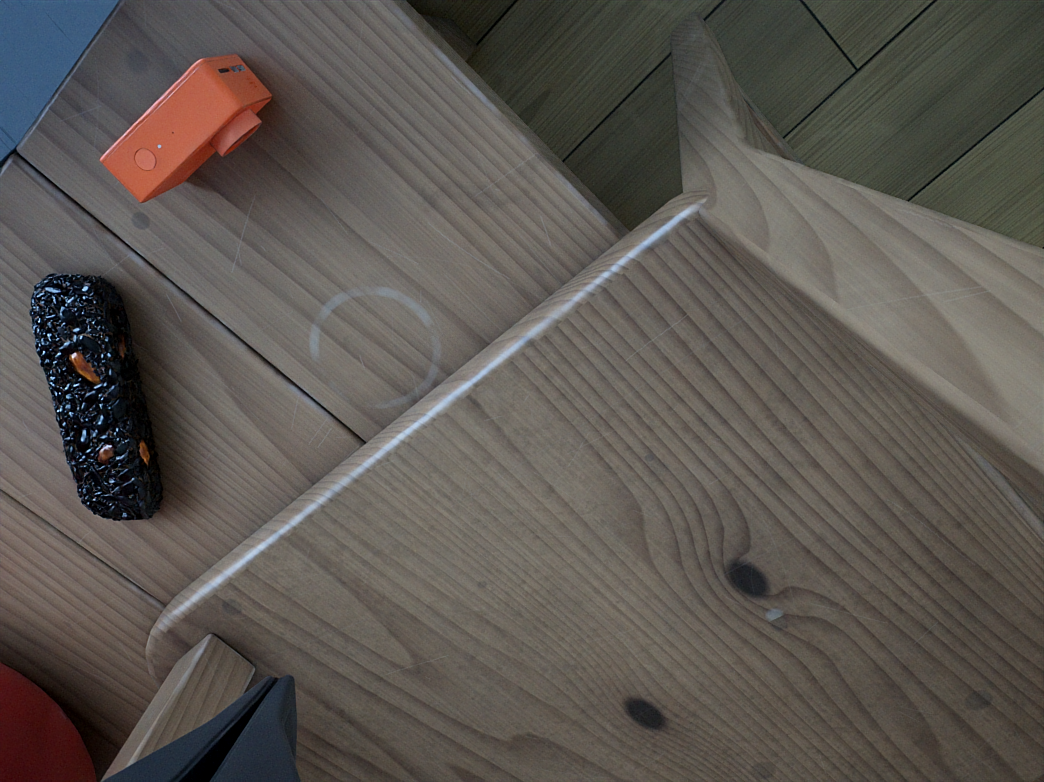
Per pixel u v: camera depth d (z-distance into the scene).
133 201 0.364
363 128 0.348
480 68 1.042
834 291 0.205
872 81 1.033
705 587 0.404
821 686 0.427
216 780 0.150
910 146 1.063
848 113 1.049
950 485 0.376
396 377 0.395
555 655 0.425
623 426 0.369
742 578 0.401
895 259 0.194
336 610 0.418
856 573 0.397
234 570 0.411
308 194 0.360
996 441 0.137
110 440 0.389
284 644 0.428
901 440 0.367
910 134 1.057
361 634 0.423
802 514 0.385
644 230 0.343
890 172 1.077
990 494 0.377
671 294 0.343
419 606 0.415
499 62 1.038
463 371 0.376
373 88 0.341
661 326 0.349
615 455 0.375
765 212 0.274
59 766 0.423
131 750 0.364
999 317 0.154
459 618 0.417
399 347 0.388
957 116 1.046
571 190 0.356
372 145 0.350
